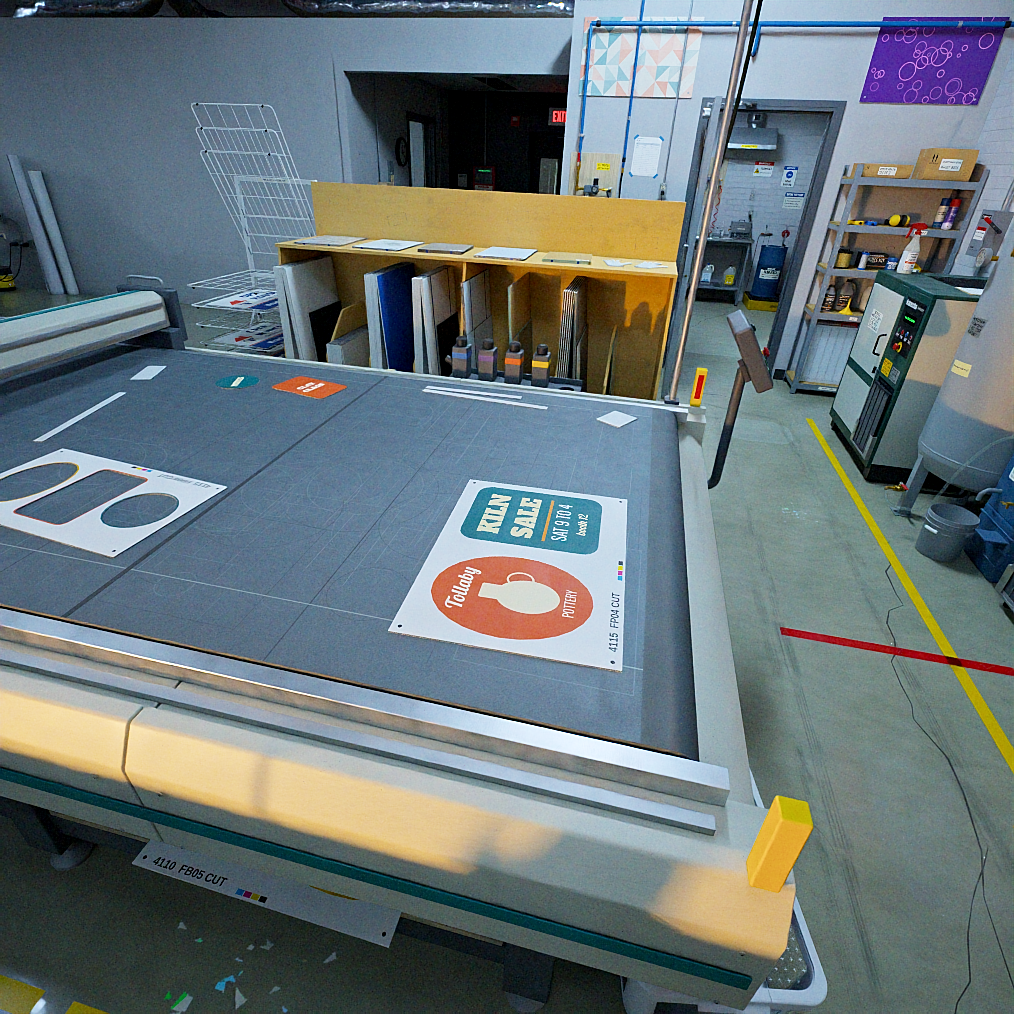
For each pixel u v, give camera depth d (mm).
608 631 1170
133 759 974
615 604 1243
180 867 1294
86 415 1999
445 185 8818
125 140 6375
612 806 891
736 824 888
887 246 4771
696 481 1994
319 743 981
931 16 4067
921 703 2128
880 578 2789
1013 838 1700
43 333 2175
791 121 7660
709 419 4506
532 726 976
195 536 1406
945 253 4555
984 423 2814
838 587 2714
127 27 5821
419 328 3637
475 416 2145
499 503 1594
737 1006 913
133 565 1298
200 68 5851
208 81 5893
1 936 1390
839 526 3192
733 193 8192
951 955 1435
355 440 1921
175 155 6330
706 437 4196
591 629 1173
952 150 4125
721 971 854
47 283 7262
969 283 3551
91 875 1514
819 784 1826
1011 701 2153
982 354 2774
